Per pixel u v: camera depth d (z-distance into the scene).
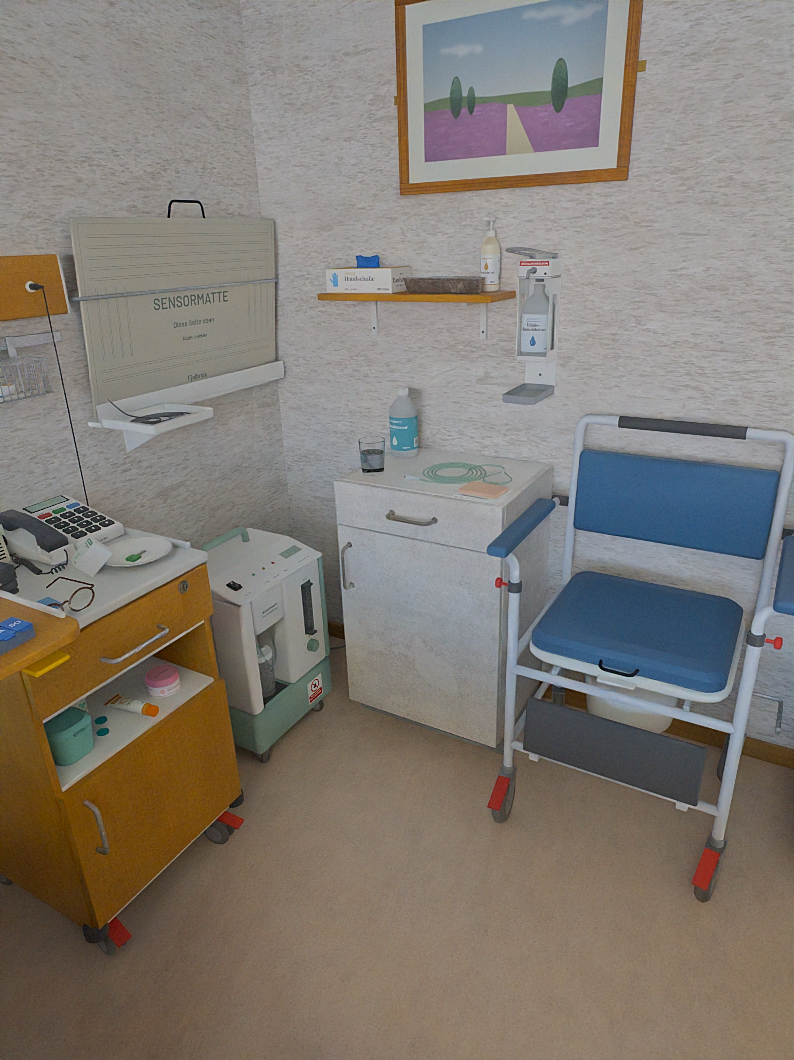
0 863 1.555
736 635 1.594
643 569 1.981
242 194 2.116
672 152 1.595
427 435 2.180
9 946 1.529
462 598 1.842
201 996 1.415
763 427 1.700
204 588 1.507
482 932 1.526
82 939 1.540
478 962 1.463
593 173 1.674
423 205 1.928
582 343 1.845
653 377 1.786
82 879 1.361
